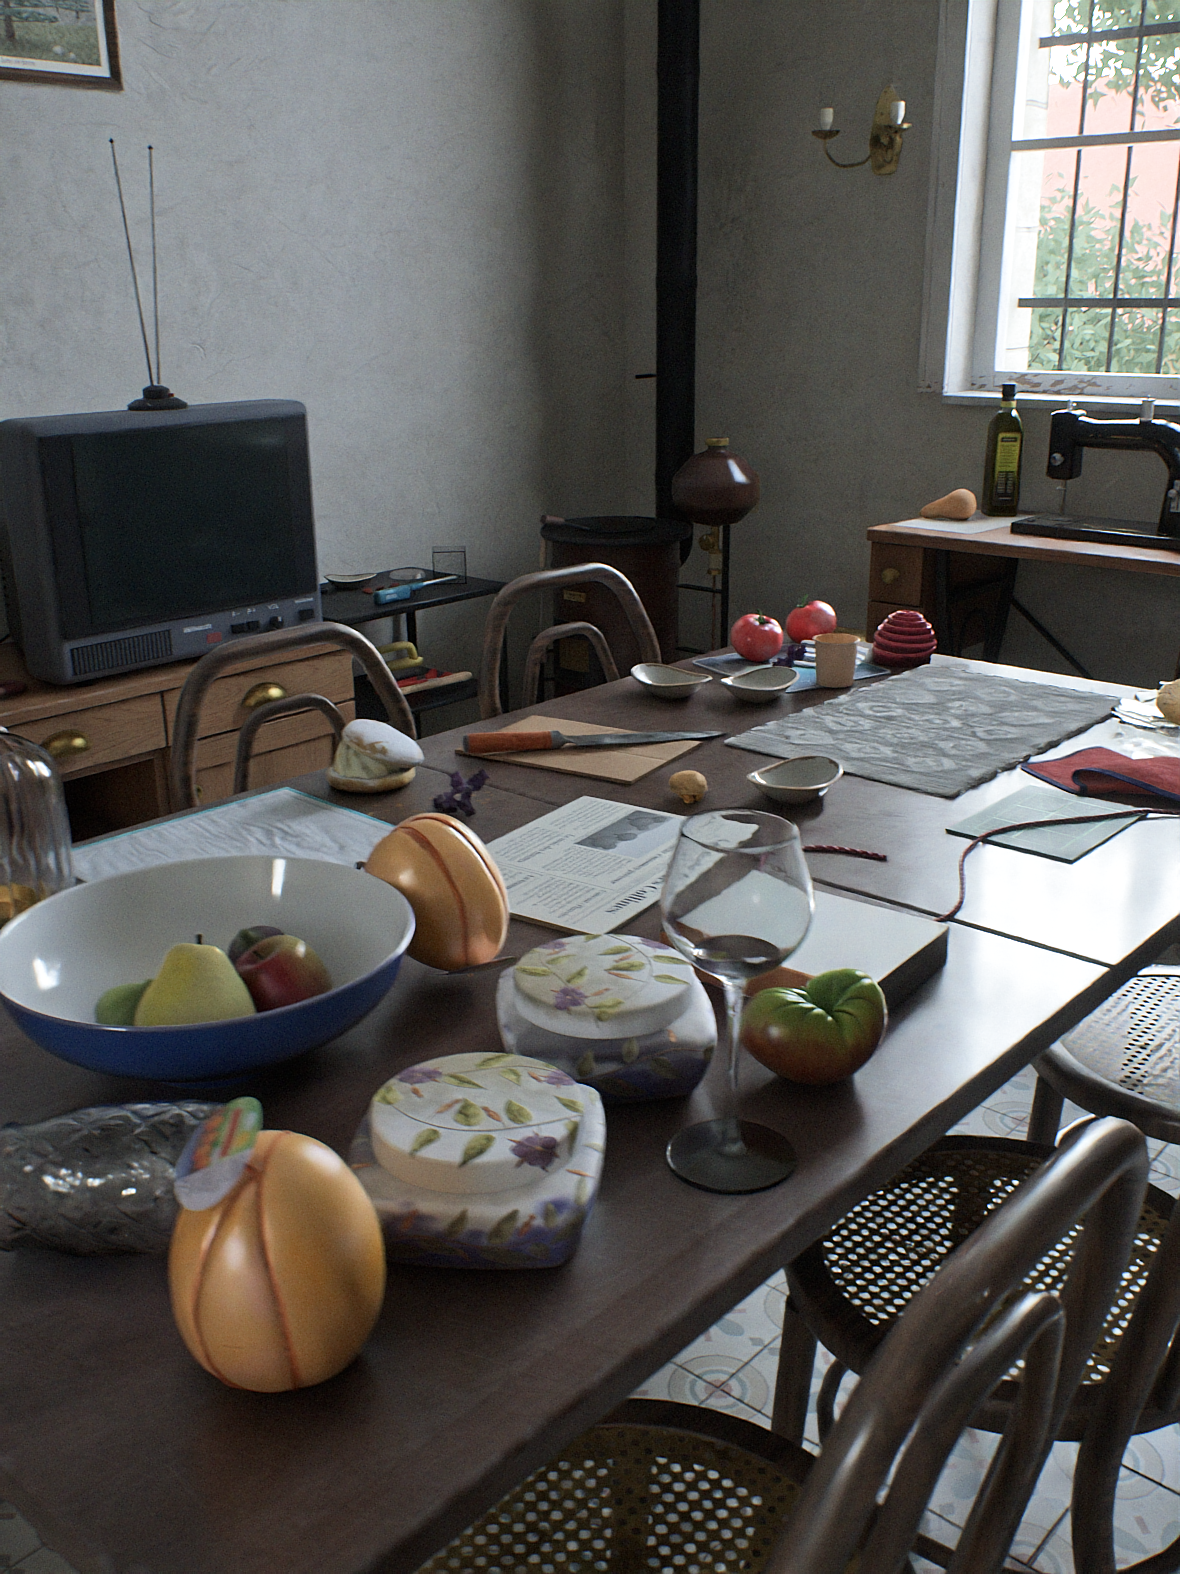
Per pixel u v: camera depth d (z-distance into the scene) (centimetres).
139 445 254.1
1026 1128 236.8
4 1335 78.3
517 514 394.7
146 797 277.0
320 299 333.7
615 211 398.5
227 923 116.3
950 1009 112.1
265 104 313.1
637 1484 108.0
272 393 329.4
